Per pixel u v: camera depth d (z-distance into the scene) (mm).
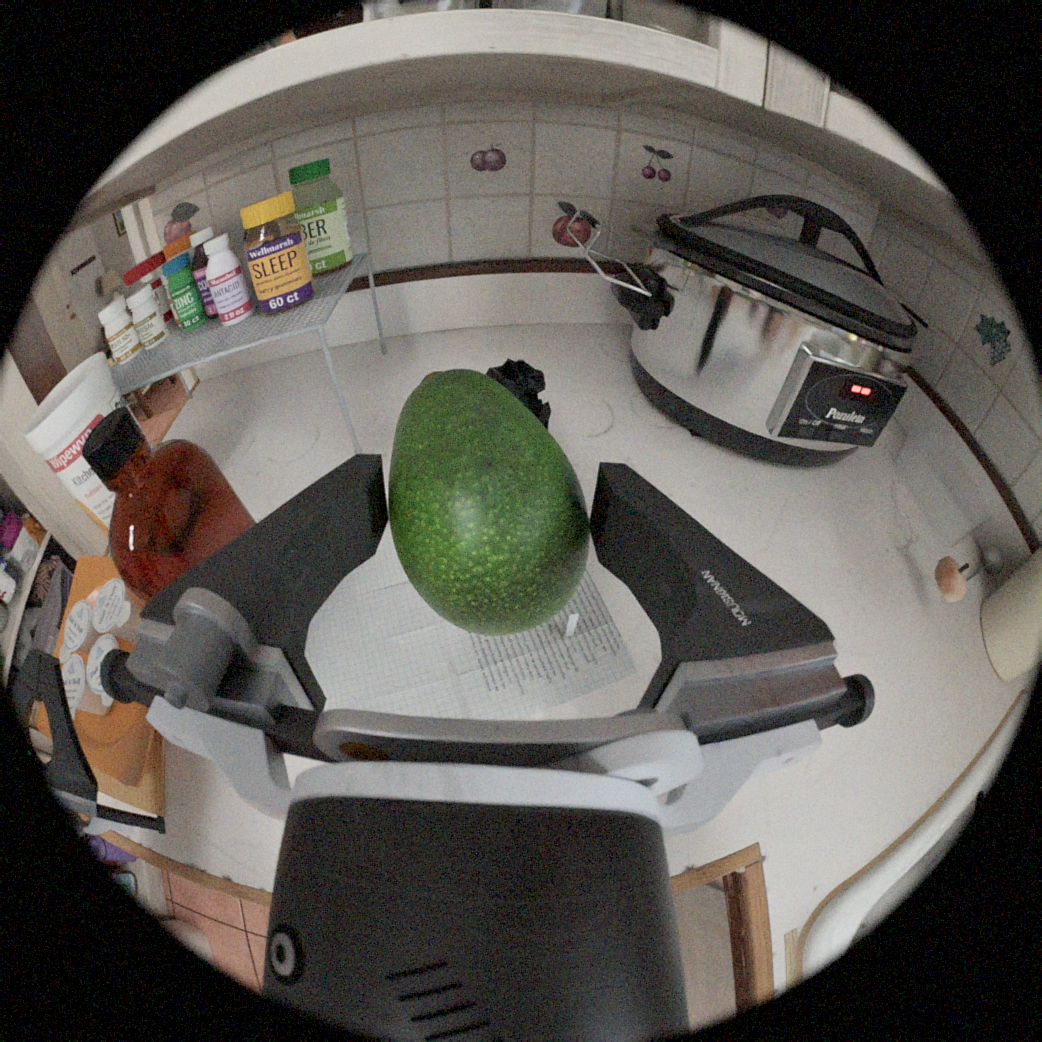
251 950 485
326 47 88
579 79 222
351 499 108
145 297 255
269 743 55
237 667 59
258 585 73
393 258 467
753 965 114
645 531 107
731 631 72
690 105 251
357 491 109
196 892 566
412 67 162
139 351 297
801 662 65
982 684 208
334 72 106
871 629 273
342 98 221
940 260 285
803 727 59
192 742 50
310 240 304
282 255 247
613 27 98
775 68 98
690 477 380
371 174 360
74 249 1491
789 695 61
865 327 229
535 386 262
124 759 160
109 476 112
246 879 153
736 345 299
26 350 461
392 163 353
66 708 106
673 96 190
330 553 105
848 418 300
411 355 511
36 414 155
